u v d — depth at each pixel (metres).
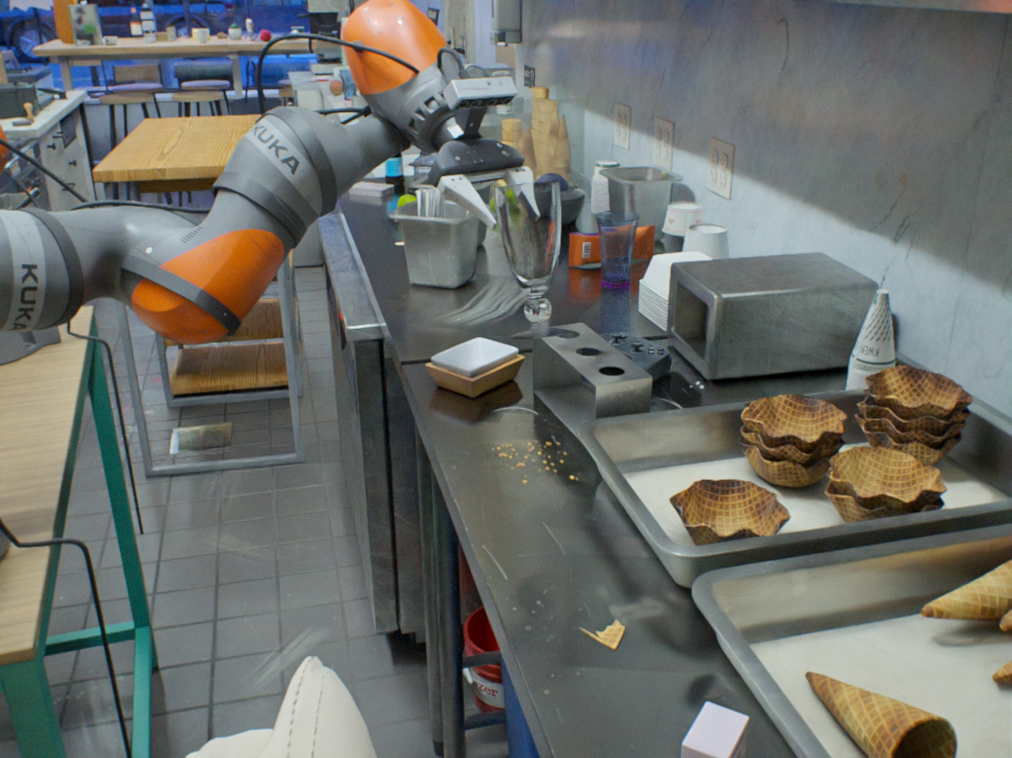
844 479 1.143
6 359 1.674
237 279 1.178
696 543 1.059
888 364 1.403
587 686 0.882
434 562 1.841
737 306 1.465
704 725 0.731
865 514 1.065
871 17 1.530
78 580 2.630
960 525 1.058
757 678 0.794
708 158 2.133
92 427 3.504
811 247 1.770
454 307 1.859
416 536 2.151
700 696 0.869
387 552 2.150
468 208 1.163
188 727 2.119
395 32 1.219
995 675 0.866
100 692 2.223
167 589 2.589
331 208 1.266
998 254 1.313
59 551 1.214
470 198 1.158
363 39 1.228
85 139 5.212
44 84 6.816
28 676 0.989
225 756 0.330
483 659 1.969
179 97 6.261
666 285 1.724
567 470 1.258
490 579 1.036
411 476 2.092
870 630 0.945
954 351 1.419
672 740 0.820
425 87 1.201
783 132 1.824
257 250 1.190
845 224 1.657
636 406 1.290
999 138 1.289
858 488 1.149
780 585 0.937
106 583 2.616
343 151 1.233
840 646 0.924
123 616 2.483
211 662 2.317
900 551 0.963
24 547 1.131
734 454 1.284
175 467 3.161
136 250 1.186
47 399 1.538
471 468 1.265
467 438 1.345
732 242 2.074
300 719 0.339
